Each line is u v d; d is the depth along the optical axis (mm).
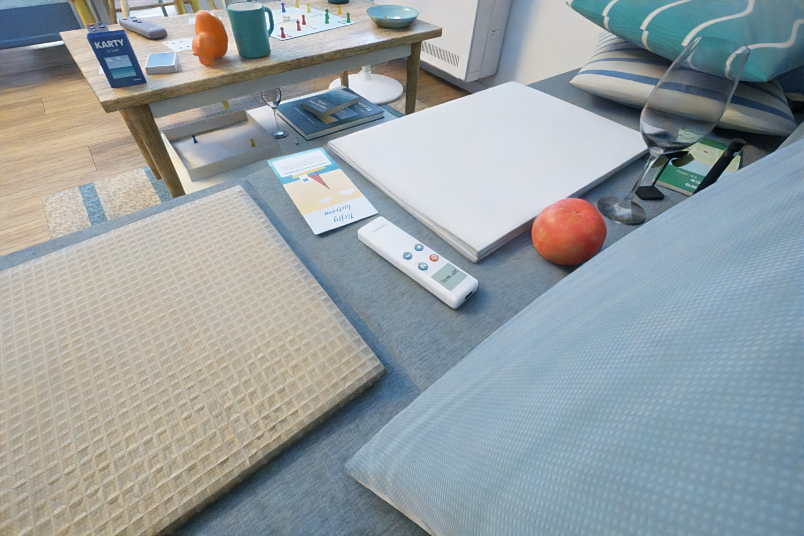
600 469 111
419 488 206
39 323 377
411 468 220
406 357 394
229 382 341
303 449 320
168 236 470
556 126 720
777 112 668
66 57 2017
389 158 623
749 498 77
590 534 103
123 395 329
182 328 379
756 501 76
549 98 803
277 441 312
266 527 281
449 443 199
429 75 2005
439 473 191
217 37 819
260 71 843
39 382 335
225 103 1638
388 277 463
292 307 401
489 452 164
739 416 90
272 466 310
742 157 690
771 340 100
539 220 457
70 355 354
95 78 765
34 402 323
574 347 172
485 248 477
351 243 504
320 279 463
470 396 218
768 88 701
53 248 476
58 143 1417
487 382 215
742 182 226
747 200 188
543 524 119
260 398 333
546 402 155
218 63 841
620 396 125
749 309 115
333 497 297
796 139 551
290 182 585
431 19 1616
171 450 301
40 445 298
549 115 750
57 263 433
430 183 580
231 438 310
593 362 151
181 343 367
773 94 693
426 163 618
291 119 1243
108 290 409
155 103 791
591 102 834
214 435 310
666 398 111
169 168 880
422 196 555
